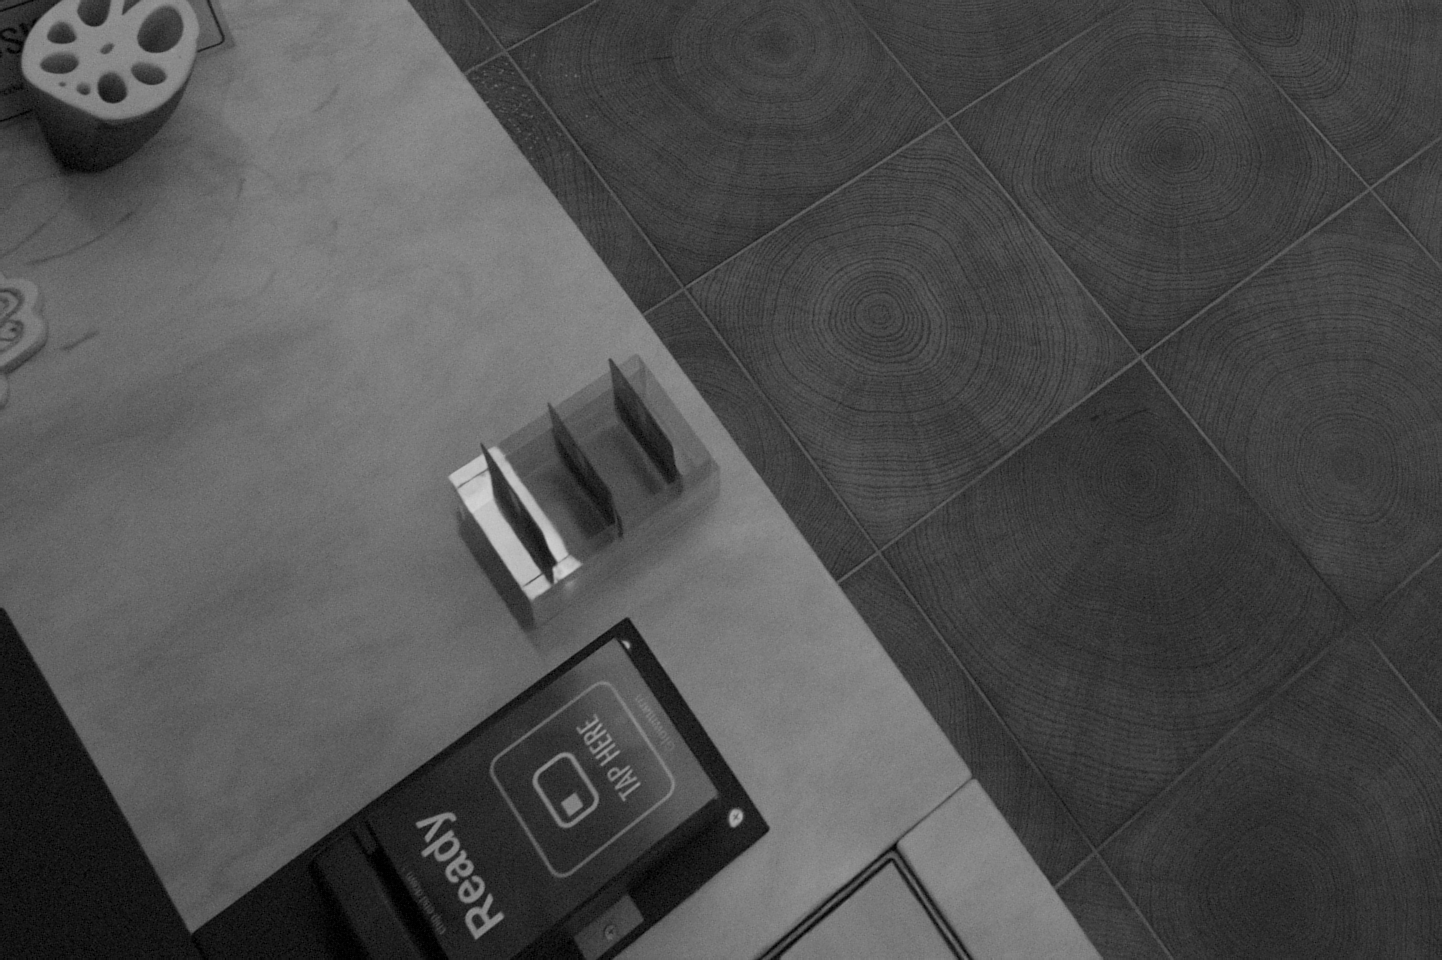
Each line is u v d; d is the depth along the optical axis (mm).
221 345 1114
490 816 962
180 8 1123
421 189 1171
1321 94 2340
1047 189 2232
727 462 1120
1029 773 1939
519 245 1163
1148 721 1977
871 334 2123
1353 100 2342
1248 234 2241
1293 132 2310
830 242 2166
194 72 1187
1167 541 2063
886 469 2057
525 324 1141
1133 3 2363
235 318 1122
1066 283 2182
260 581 1059
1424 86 2365
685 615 1079
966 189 2218
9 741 1008
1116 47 2331
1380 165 2306
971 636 1991
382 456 1097
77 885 983
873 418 2080
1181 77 2324
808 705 1066
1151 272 2202
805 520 2022
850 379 2097
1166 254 2215
